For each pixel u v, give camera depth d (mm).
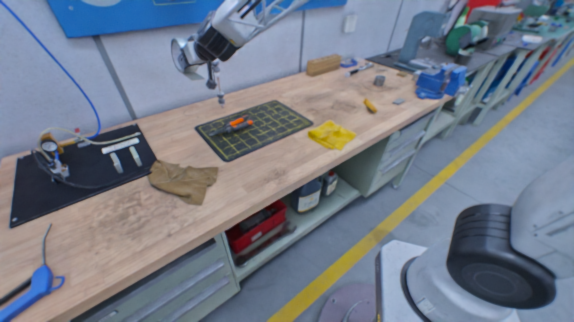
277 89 1288
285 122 1024
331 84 1348
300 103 1167
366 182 1457
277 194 732
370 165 1374
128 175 748
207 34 574
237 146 890
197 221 639
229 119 1038
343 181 1611
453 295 500
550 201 337
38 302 486
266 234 1295
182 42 730
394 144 1282
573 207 313
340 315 1149
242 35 543
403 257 697
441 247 584
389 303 604
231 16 522
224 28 537
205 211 664
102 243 587
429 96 1209
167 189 709
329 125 991
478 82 1983
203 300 859
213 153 861
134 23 840
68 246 580
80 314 558
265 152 869
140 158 820
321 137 918
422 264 582
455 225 521
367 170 1409
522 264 379
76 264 546
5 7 641
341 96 1232
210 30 570
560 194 328
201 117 1054
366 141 930
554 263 363
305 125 1008
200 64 729
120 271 535
